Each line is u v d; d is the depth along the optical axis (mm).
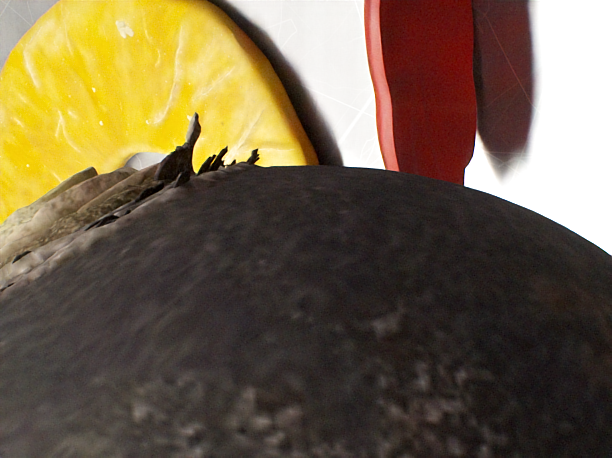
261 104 277
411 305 121
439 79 253
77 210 141
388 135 243
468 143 257
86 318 124
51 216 140
